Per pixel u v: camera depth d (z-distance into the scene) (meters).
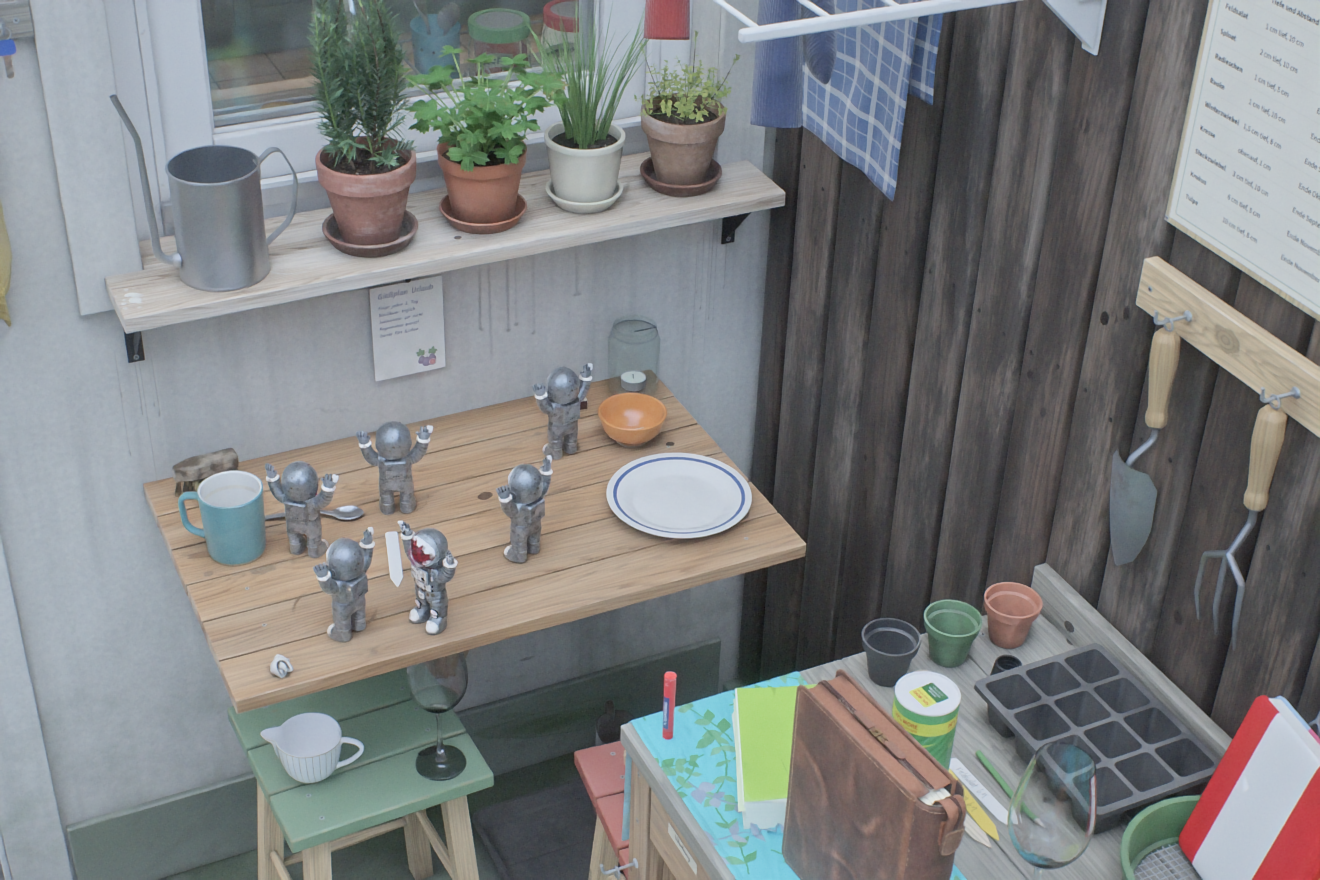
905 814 1.657
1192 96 1.823
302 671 2.217
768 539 2.466
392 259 2.393
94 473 2.490
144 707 2.733
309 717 2.496
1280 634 1.894
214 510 2.327
